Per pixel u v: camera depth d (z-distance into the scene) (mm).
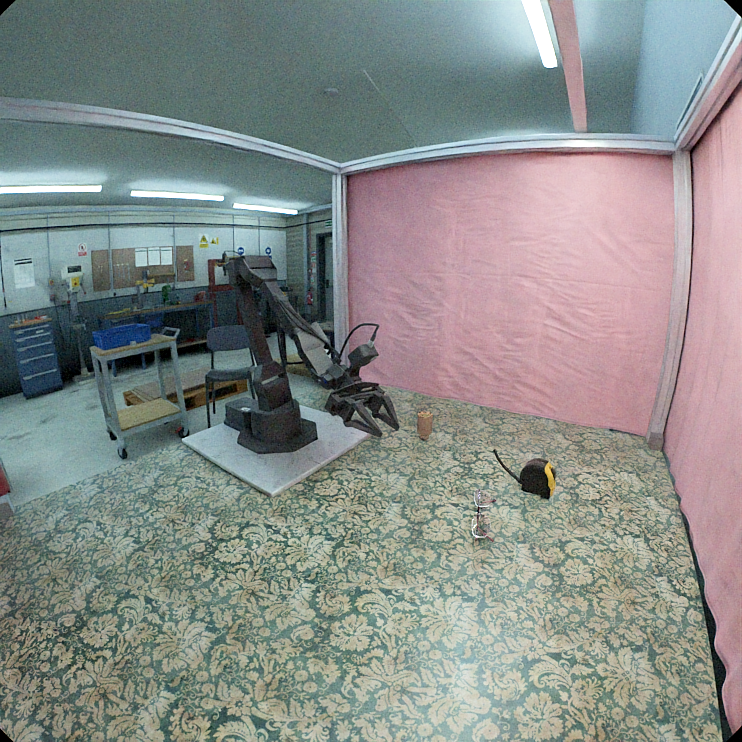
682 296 653
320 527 560
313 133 2864
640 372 798
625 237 738
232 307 6606
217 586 413
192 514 566
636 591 353
